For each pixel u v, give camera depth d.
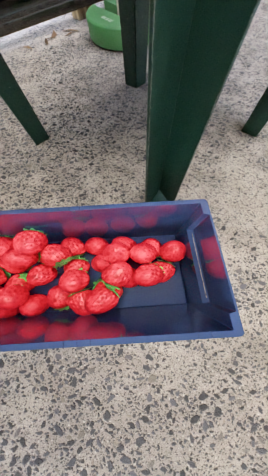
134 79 0.535
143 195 0.416
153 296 0.334
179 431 0.266
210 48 0.142
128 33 0.435
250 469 0.251
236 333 0.171
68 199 0.415
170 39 0.135
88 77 0.582
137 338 0.170
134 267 0.354
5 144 0.481
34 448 0.262
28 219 0.243
